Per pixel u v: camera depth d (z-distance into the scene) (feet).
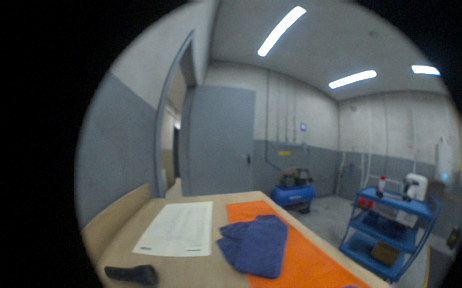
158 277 0.298
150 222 0.735
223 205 1.385
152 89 0.808
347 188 9.737
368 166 7.495
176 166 14.972
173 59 0.898
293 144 7.951
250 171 5.519
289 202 6.952
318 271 0.529
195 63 2.124
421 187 2.997
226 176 5.029
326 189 10.663
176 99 7.773
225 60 4.410
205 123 4.070
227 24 1.574
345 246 3.292
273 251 0.673
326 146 9.480
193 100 3.519
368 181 7.772
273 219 1.053
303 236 0.878
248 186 5.633
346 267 0.519
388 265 1.856
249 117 4.889
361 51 2.237
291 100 7.105
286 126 7.410
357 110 7.556
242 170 5.324
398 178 5.344
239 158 5.136
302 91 7.292
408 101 3.118
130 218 0.638
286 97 6.894
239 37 2.652
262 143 6.976
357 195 2.835
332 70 4.885
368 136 7.273
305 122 8.001
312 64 4.781
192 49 1.337
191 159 4.141
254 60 4.783
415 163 3.940
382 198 2.413
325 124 8.945
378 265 2.047
